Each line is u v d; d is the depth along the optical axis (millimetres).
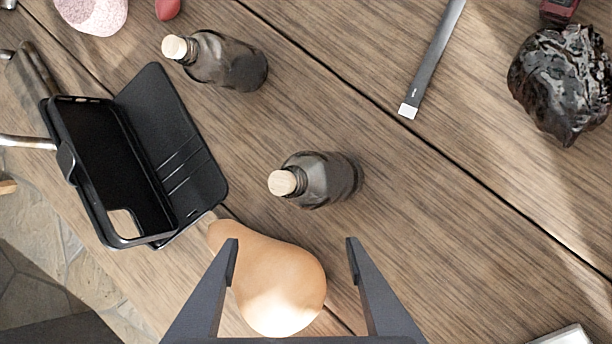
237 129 418
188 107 442
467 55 331
